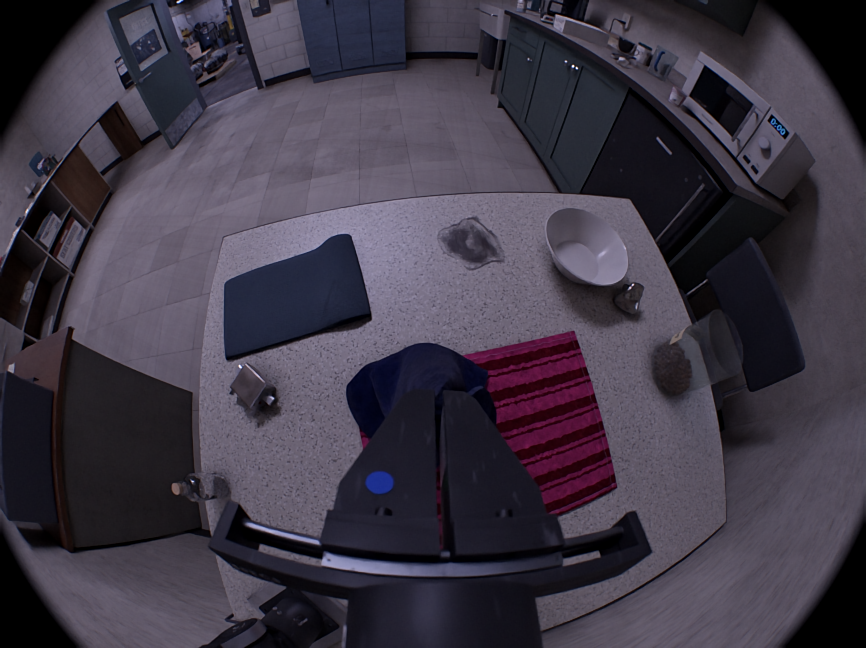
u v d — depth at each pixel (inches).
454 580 2.53
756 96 10.03
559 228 18.10
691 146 22.35
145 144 85.30
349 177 61.38
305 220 19.46
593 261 18.33
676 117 20.29
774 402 24.94
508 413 14.77
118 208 65.15
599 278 17.35
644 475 13.37
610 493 13.12
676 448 13.84
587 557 11.73
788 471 10.42
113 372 23.71
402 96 78.54
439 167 62.80
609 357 16.10
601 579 2.84
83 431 16.05
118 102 52.62
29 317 34.62
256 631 5.85
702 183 20.47
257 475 13.22
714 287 24.84
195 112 82.35
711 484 12.58
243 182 62.51
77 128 43.71
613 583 10.83
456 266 18.08
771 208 17.88
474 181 61.18
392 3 59.17
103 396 21.02
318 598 10.45
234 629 5.69
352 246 17.76
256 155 67.18
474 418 5.05
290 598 10.04
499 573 2.64
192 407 41.53
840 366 10.72
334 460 13.83
